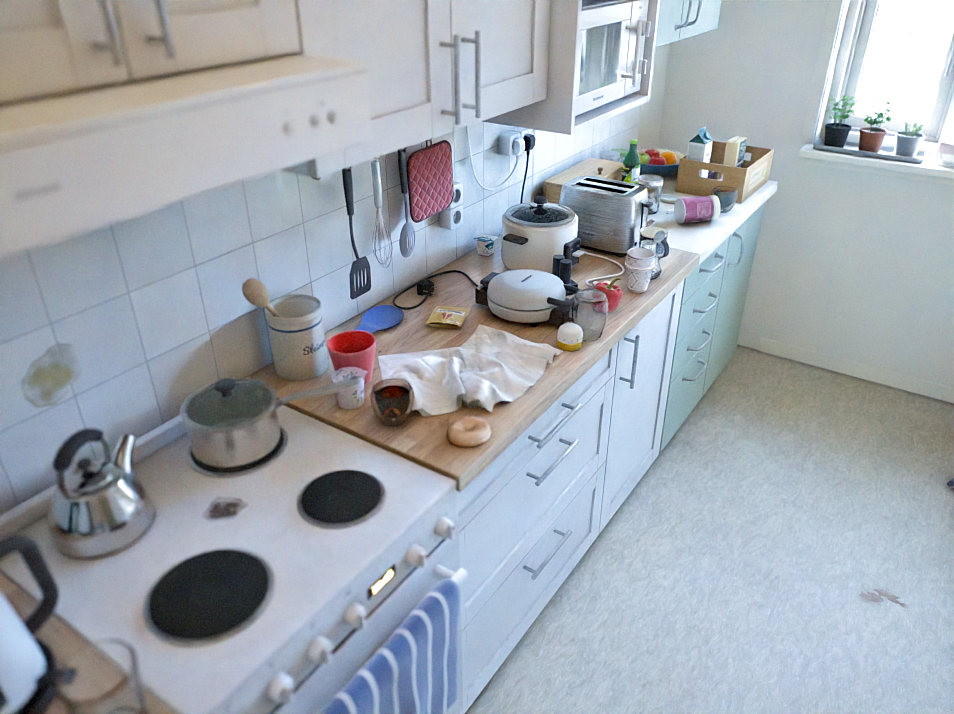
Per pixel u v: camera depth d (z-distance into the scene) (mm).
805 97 3046
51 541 1265
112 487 1225
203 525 1298
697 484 2758
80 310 1329
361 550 1245
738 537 2520
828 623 2210
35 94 867
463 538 1567
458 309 1999
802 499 2685
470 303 2035
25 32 840
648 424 2544
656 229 2282
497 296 1900
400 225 2024
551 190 2578
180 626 1102
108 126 811
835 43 2906
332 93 1067
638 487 2744
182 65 1010
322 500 1341
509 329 1904
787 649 2131
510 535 1797
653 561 2426
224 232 1543
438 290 2108
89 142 797
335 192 1781
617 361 2071
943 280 3045
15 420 1286
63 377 1337
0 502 1304
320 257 1800
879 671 2068
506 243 2172
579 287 2122
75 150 787
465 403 1599
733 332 3239
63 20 870
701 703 1984
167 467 1437
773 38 3021
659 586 2335
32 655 980
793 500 2680
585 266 2252
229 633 1095
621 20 1961
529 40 1723
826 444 2967
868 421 3103
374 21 1296
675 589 2324
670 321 2405
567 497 2040
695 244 2403
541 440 1683
